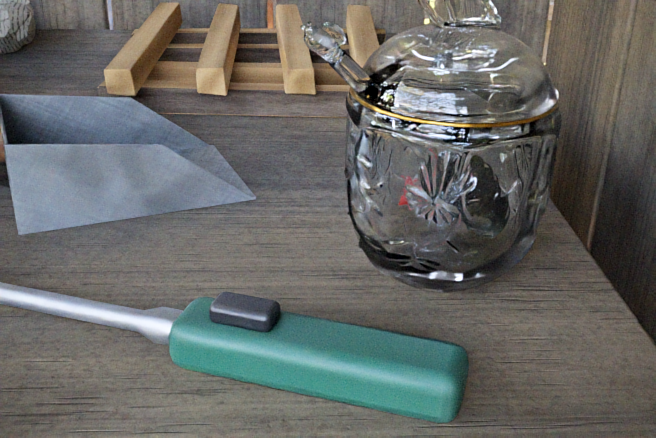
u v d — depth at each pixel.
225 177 0.488
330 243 0.418
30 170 0.407
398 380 0.286
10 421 0.289
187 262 0.397
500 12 0.776
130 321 0.325
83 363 0.321
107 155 0.419
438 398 0.283
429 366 0.288
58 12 0.851
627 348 0.339
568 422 0.296
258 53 0.702
